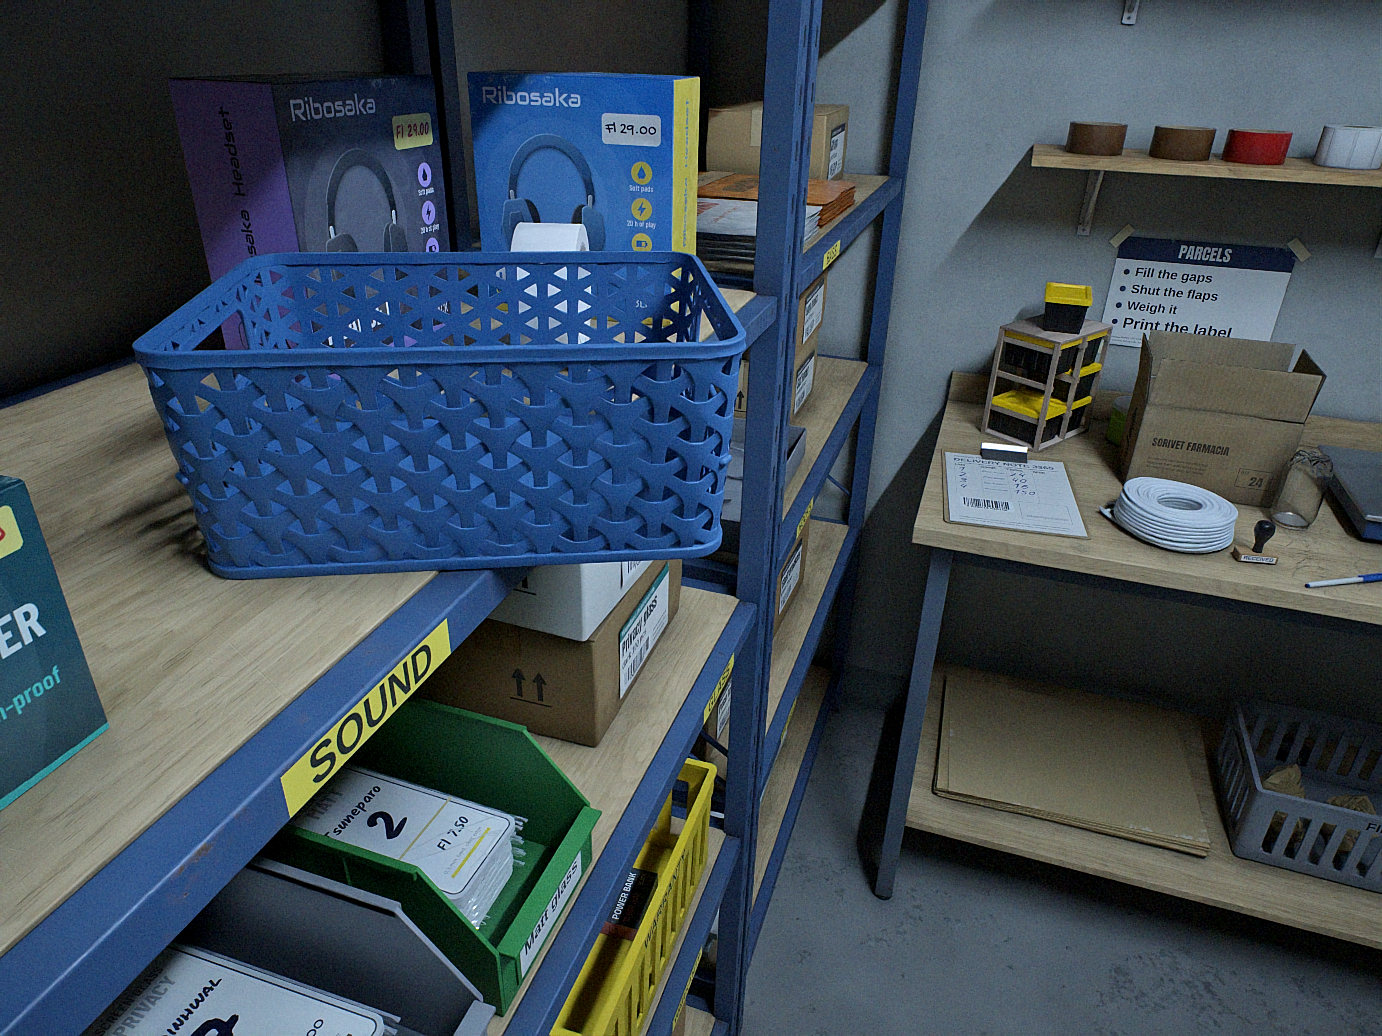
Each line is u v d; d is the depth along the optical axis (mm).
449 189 1083
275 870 604
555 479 536
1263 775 1919
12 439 585
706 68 1836
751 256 1076
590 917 725
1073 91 1687
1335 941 1826
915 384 2020
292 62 865
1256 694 2074
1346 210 1631
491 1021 646
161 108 743
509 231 840
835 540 2103
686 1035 1490
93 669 379
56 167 670
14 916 274
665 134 766
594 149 787
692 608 1117
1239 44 1579
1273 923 1861
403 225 734
